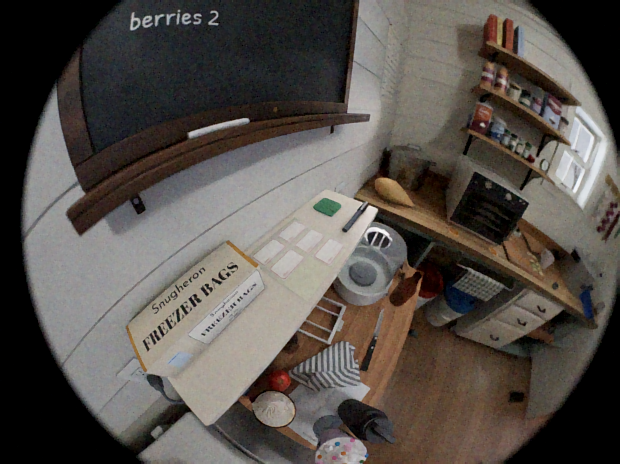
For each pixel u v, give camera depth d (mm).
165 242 161
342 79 316
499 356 727
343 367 374
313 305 244
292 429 228
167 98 94
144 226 130
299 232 358
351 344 444
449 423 430
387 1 259
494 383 548
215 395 116
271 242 330
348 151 550
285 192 353
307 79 237
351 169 641
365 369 373
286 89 215
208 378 131
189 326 134
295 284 265
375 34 331
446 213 787
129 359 101
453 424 410
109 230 89
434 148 942
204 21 66
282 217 381
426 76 702
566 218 426
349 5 180
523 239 672
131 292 121
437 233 665
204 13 59
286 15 126
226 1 62
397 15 363
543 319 393
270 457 146
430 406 590
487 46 291
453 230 668
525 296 470
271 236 343
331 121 238
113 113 53
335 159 489
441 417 493
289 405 218
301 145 330
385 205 782
